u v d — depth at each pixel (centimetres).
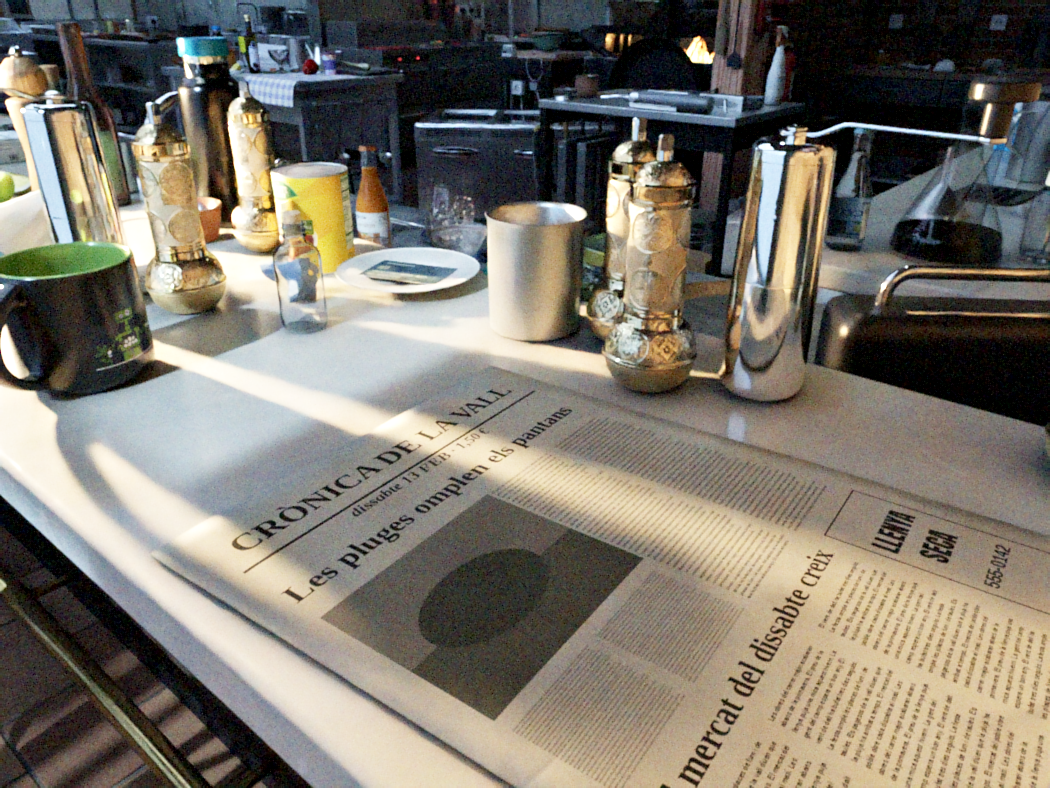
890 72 502.2
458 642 35.3
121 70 757.8
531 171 439.2
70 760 148.3
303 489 46.2
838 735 30.9
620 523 43.3
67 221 68.9
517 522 43.4
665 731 31.0
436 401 56.3
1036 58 470.4
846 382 60.8
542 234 63.6
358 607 37.3
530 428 52.9
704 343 67.6
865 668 34.0
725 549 41.3
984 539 42.2
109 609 172.2
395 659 34.4
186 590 39.2
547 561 40.4
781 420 55.2
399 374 61.8
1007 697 32.7
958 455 51.1
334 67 432.3
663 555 40.8
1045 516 45.1
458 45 668.8
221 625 37.0
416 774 30.0
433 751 30.9
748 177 52.8
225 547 41.4
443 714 31.9
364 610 37.1
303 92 406.8
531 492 46.0
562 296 66.5
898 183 523.0
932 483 48.1
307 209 80.7
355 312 74.0
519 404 56.0
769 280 53.1
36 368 56.6
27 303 54.3
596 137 338.6
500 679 33.4
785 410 56.6
